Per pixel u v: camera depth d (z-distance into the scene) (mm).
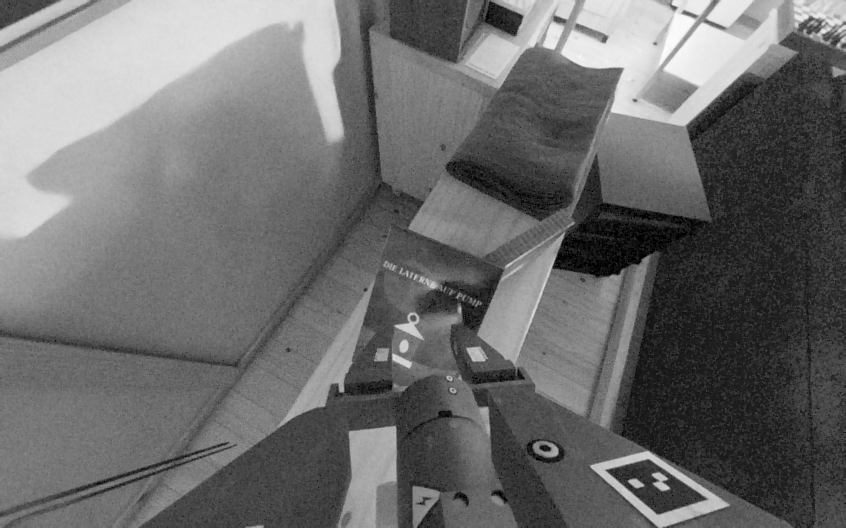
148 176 567
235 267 903
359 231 1519
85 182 487
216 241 790
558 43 1661
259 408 1179
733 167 1243
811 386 666
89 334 607
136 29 456
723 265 1043
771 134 1135
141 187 565
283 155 863
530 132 533
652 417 1010
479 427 168
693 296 1101
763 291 862
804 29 1302
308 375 1244
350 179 1295
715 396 845
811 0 2475
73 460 712
